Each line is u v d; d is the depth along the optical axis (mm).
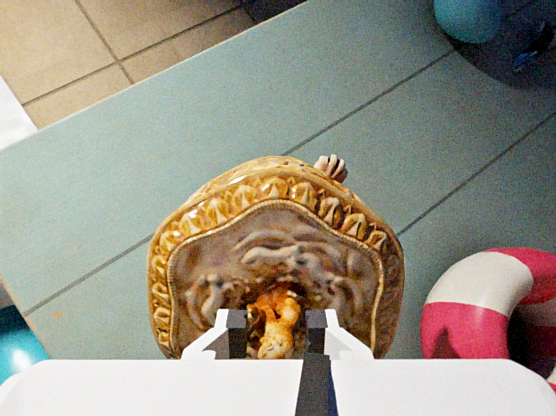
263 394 152
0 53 892
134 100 389
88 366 164
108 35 956
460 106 475
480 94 486
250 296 228
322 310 214
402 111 456
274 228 215
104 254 355
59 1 946
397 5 485
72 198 358
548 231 467
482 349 322
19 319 446
